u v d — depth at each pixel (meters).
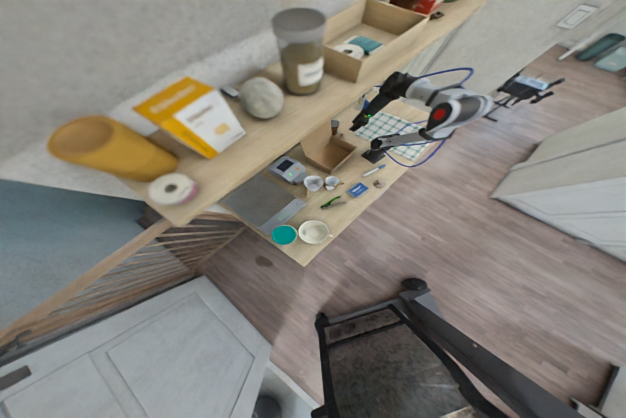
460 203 1.570
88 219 1.233
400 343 0.841
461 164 1.707
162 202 0.251
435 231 1.488
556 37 0.899
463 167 1.696
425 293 1.146
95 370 0.580
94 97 0.234
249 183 0.672
